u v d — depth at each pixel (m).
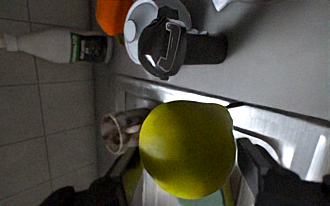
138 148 0.130
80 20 0.505
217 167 0.098
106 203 0.069
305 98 0.193
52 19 0.458
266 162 0.088
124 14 0.344
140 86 0.397
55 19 0.463
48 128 0.510
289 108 0.205
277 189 0.069
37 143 0.499
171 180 0.102
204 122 0.103
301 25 0.187
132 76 0.417
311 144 0.194
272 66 0.211
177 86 0.322
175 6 0.287
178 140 0.098
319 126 0.185
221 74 0.259
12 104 0.440
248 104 0.235
